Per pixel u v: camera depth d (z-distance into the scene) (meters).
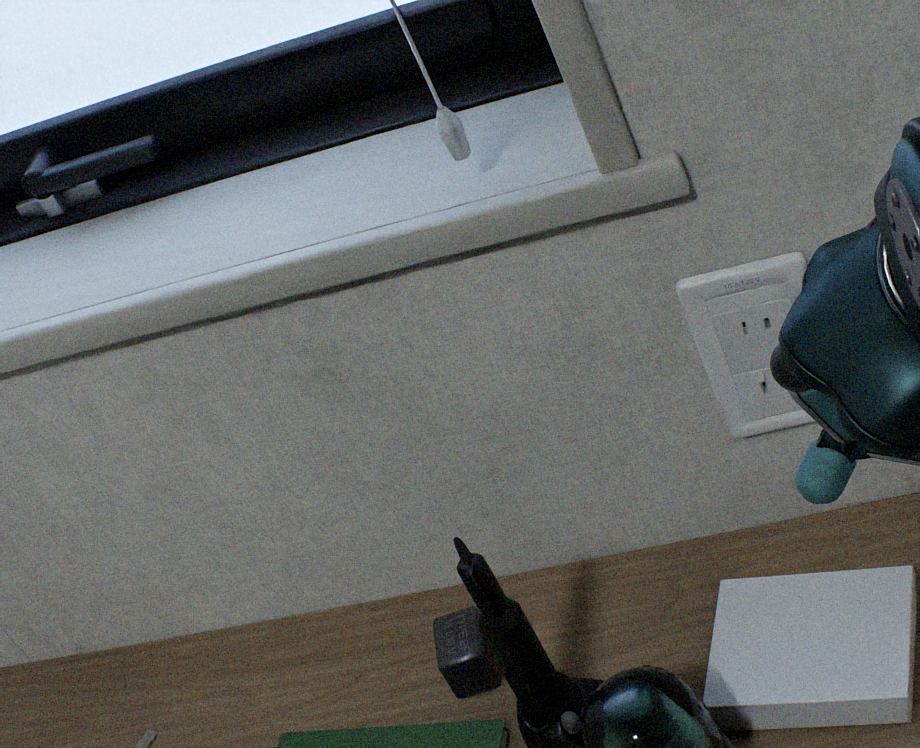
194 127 0.936
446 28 0.879
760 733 0.840
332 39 0.889
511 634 0.818
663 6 0.720
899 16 0.714
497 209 0.792
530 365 0.878
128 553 1.012
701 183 0.787
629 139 0.763
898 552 0.896
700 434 0.906
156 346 0.886
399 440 0.925
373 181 0.852
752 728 0.841
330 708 0.966
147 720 1.015
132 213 0.928
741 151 0.772
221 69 0.910
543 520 0.964
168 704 1.019
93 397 0.917
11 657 1.102
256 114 0.927
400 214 0.817
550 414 0.903
